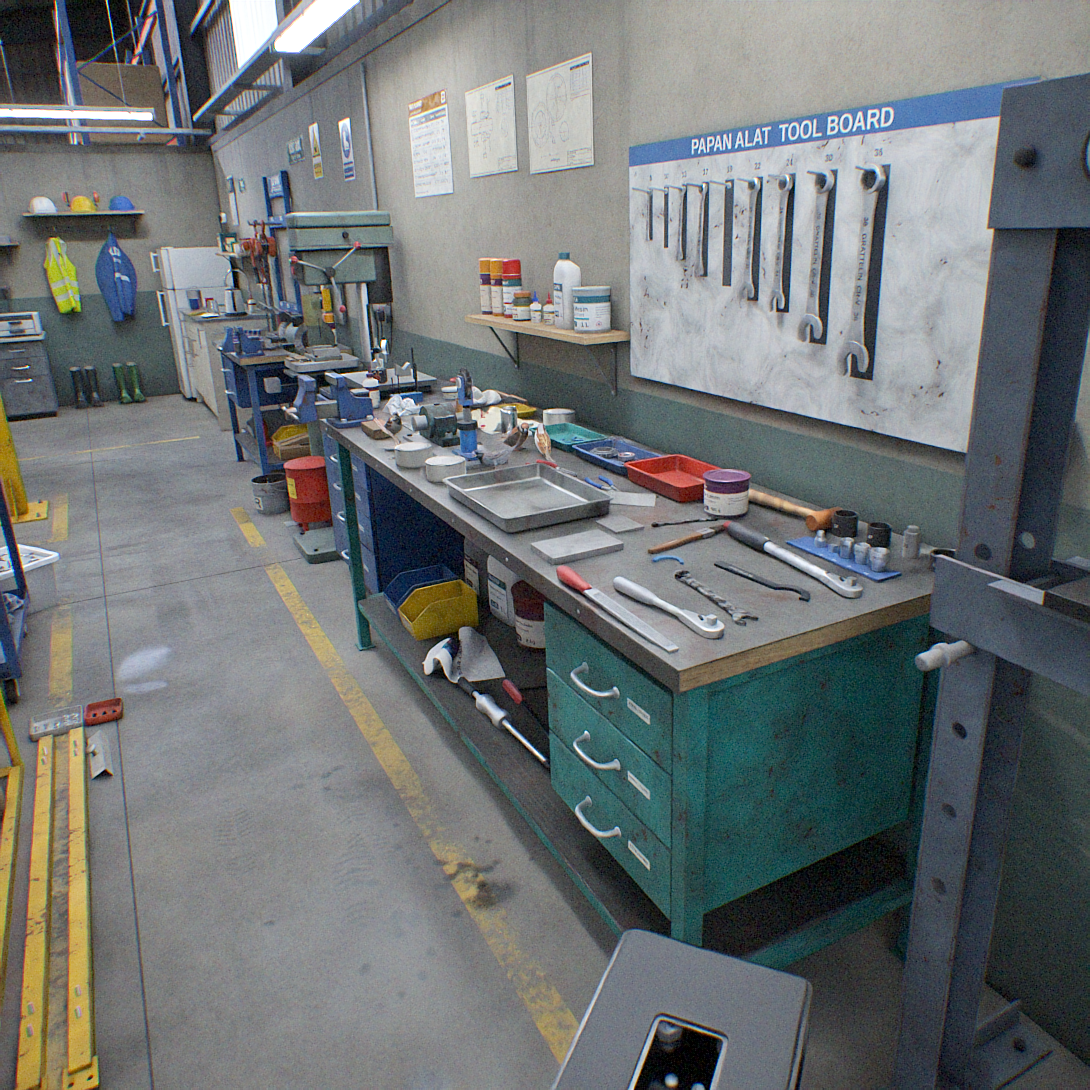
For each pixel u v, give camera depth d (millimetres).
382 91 4042
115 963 1939
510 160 3027
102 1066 1698
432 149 3630
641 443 2616
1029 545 1544
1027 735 1619
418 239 3977
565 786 1840
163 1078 1670
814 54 1769
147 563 4337
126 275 8440
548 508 2019
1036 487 1199
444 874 2172
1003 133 1040
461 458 2301
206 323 6993
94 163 8215
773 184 1913
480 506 1967
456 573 3652
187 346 8489
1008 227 1056
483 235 3344
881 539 1709
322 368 4045
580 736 1686
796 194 1858
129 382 8858
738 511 1913
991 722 1335
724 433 2254
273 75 6891
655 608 1479
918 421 1685
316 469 4575
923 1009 1448
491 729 2419
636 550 1746
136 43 13314
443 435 2604
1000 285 1093
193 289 8378
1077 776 1544
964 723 1267
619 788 1615
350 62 4359
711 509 1925
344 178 4829
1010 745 1313
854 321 1744
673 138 2219
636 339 2505
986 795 1373
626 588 1520
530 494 2130
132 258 8574
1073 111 965
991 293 1106
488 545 1858
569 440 2656
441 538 3575
